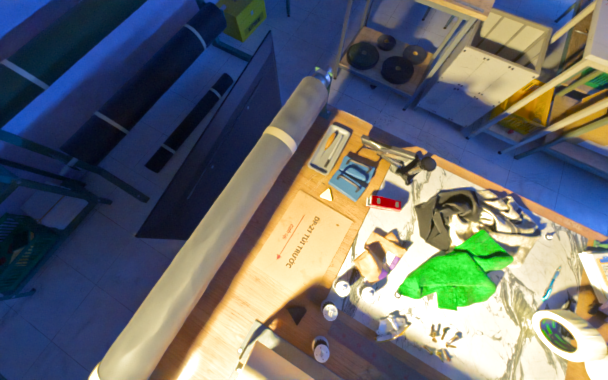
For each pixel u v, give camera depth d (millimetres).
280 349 563
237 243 646
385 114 1784
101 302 1353
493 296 607
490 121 1499
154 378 546
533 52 1331
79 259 1428
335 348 568
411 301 602
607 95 1328
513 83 1258
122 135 1334
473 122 1768
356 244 647
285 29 2061
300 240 649
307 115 556
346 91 1851
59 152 1298
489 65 1242
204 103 1682
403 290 603
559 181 1619
